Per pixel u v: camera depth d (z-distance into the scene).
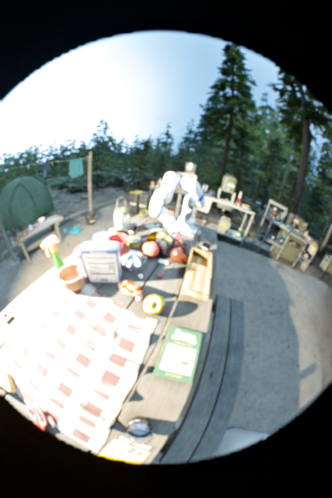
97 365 0.235
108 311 0.403
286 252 2.128
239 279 1.709
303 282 1.700
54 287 0.418
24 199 2.098
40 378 0.117
